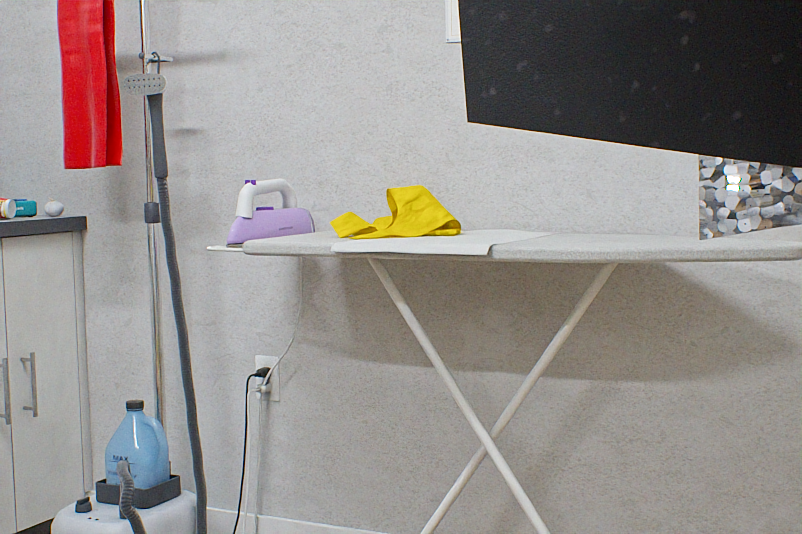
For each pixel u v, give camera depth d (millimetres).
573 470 2566
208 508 3030
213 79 2910
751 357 2365
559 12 215
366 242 2292
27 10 3171
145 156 2850
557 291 2544
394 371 2750
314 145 2793
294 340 2872
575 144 2493
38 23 3158
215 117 2918
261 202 2879
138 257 3074
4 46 3223
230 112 2896
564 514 2585
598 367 2517
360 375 2794
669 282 2428
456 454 2695
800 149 198
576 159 2496
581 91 216
